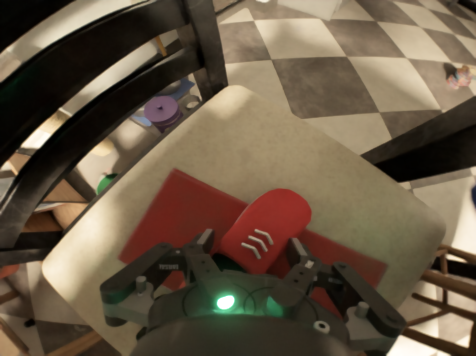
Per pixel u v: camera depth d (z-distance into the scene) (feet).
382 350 0.184
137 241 0.677
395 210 0.681
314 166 0.740
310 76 2.696
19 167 1.603
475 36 3.179
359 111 2.509
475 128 0.451
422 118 2.458
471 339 0.559
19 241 0.622
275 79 2.694
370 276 0.610
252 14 3.183
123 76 2.486
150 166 0.769
